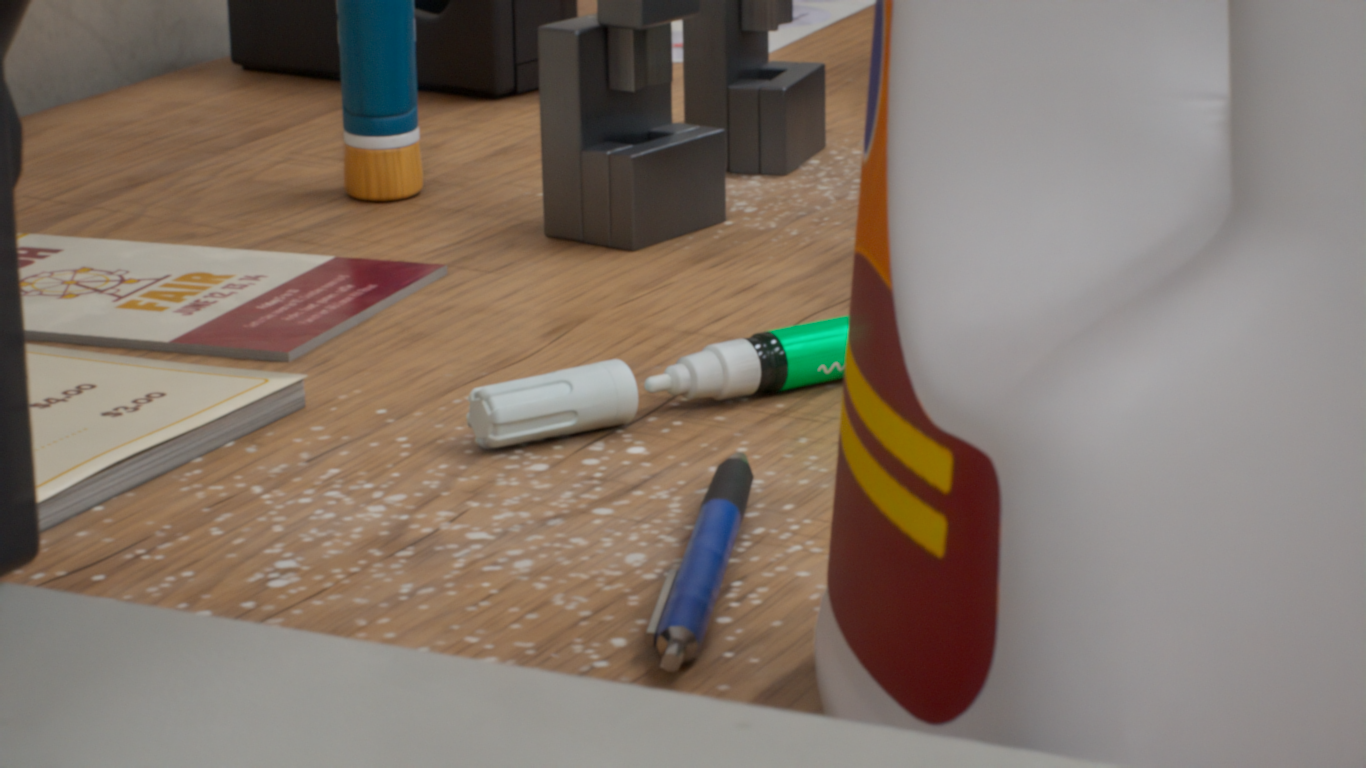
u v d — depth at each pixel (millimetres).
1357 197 503
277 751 462
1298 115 503
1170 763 512
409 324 928
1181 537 508
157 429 804
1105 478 507
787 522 752
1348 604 511
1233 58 512
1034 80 551
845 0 1445
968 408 531
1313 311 505
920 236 556
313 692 484
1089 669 512
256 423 830
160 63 1338
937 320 549
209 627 511
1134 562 508
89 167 1139
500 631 687
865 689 574
